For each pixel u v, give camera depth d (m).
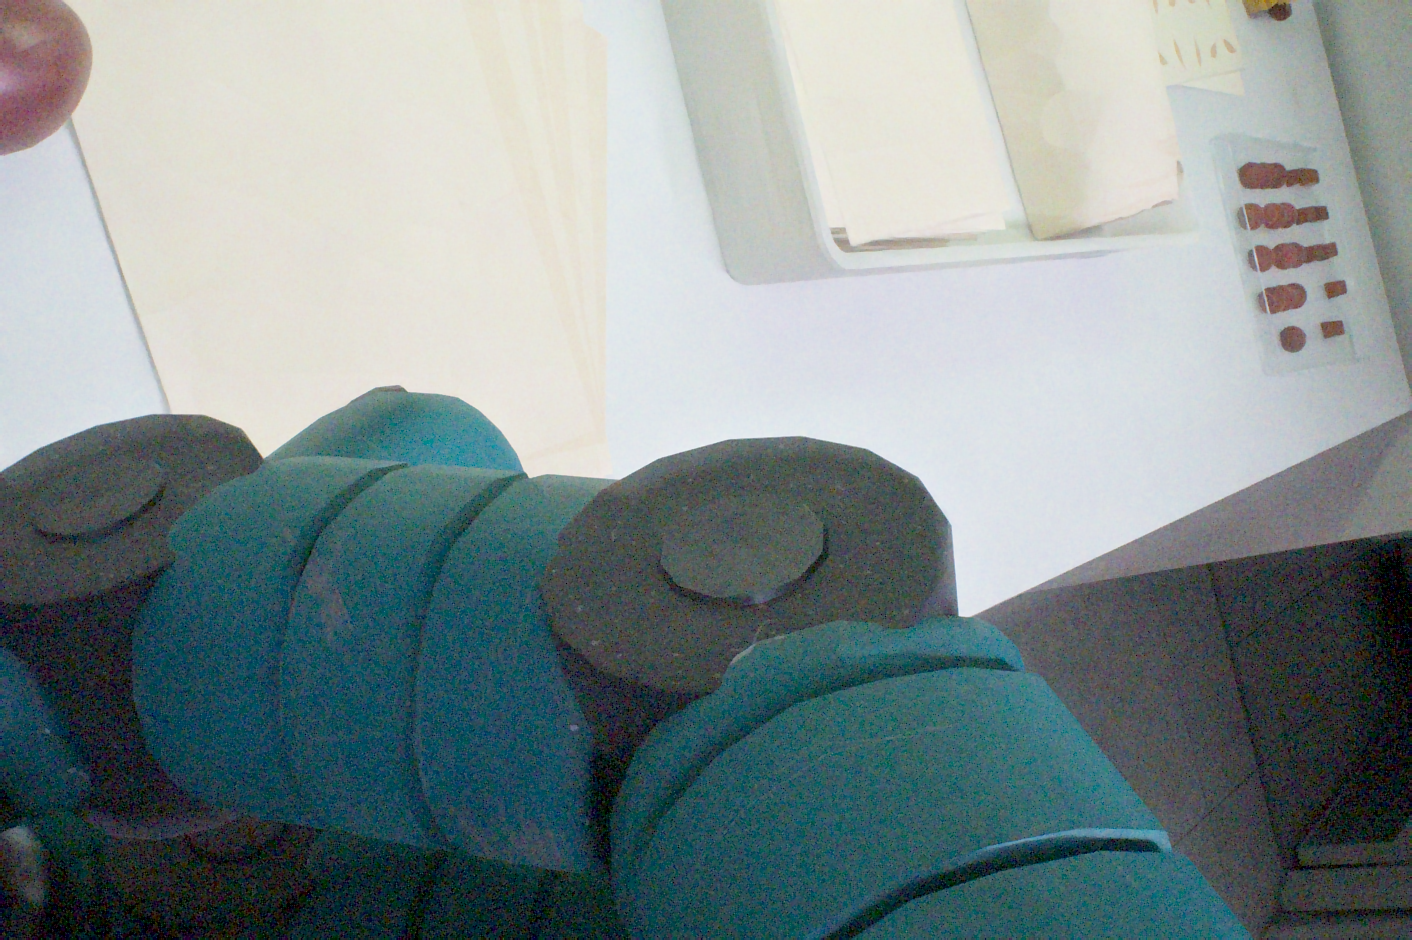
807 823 0.087
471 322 0.767
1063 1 1.244
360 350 0.710
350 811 0.118
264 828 0.146
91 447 0.135
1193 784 3.615
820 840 0.086
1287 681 4.220
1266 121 1.870
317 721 0.114
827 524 0.109
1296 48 2.035
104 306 0.618
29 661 0.122
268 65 0.700
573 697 0.107
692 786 0.094
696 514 0.112
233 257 0.665
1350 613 4.752
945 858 0.083
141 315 0.625
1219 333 1.601
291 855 0.144
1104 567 2.453
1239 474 1.566
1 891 0.139
